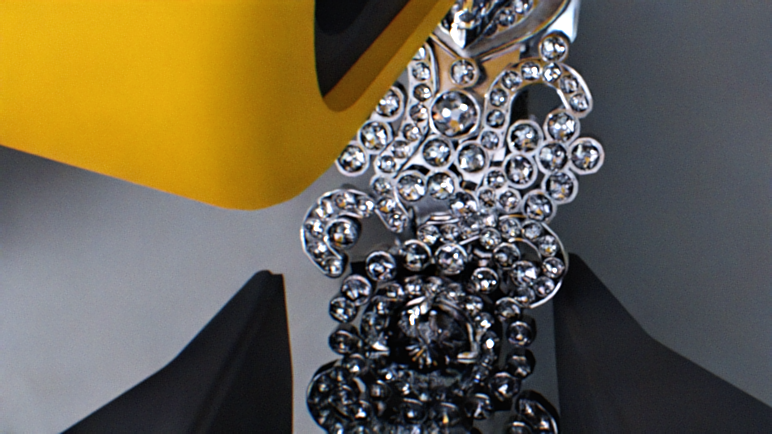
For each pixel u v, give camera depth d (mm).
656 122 174
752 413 132
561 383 167
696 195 176
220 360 148
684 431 129
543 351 185
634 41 171
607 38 171
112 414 136
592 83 173
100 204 185
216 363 147
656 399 136
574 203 178
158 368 192
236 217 183
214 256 185
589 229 179
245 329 156
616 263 180
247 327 157
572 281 166
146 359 191
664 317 182
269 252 185
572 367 154
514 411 188
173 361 148
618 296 182
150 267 187
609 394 138
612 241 179
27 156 184
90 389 194
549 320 184
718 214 177
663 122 174
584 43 172
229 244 185
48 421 196
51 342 192
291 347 189
